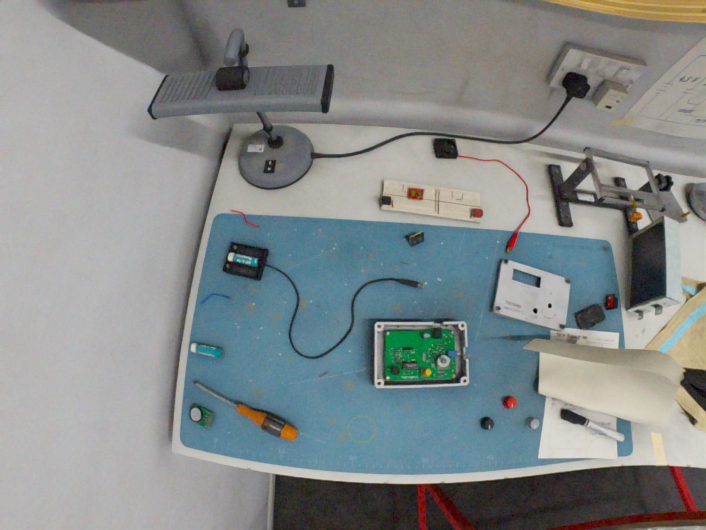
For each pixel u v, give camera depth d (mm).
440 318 507
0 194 198
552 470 418
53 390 248
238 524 742
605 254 543
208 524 566
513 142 617
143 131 382
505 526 1062
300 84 269
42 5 212
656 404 374
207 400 460
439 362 462
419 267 535
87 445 285
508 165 609
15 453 215
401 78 543
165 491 427
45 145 230
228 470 711
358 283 526
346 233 555
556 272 531
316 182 592
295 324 503
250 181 581
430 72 523
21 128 207
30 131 215
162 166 443
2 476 208
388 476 426
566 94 512
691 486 1092
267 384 471
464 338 473
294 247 547
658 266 452
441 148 610
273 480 1118
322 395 467
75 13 237
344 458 434
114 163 334
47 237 243
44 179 234
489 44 450
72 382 272
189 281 557
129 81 330
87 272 303
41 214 235
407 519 1089
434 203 568
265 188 580
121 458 337
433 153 615
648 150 596
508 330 499
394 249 546
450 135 625
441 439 443
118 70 306
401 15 423
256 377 475
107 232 335
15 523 219
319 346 492
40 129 223
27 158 215
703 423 432
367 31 456
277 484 1141
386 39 468
